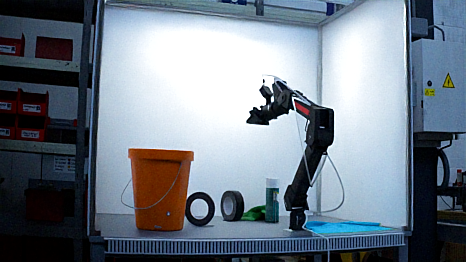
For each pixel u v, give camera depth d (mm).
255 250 1939
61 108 4507
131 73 2819
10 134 2645
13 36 4427
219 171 2912
